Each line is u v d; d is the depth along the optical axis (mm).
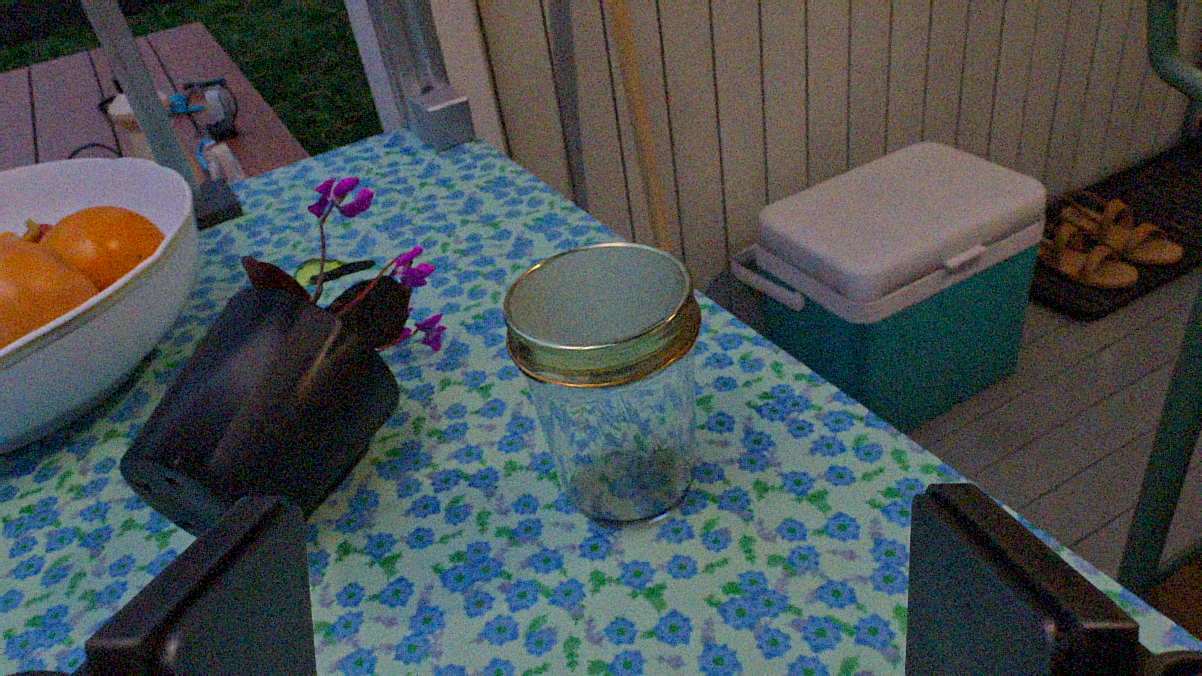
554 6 1184
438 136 728
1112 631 82
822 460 396
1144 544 632
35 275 429
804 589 343
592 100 1273
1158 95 1913
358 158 749
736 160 1447
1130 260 1710
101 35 610
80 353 441
